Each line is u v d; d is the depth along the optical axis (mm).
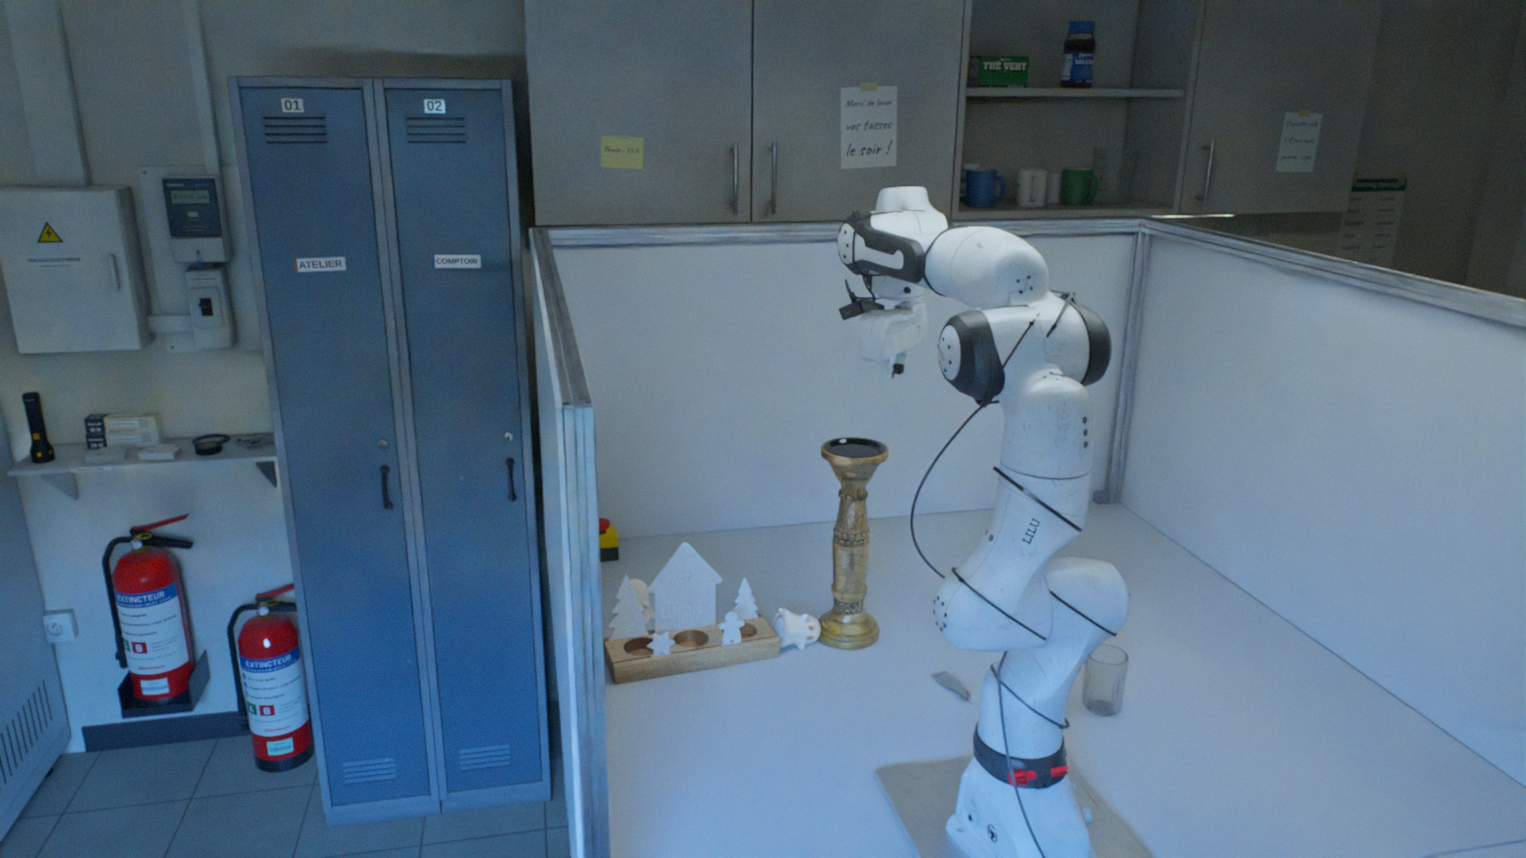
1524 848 1469
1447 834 1490
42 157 2502
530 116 2443
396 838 2661
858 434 2460
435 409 2426
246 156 2192
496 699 2672
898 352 1812
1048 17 2908
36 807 2761
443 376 2407
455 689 2641
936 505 2560
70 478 2739
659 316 2276
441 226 2311
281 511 2905
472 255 2342
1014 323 1314
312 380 2351
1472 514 1653
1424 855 1451
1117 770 1619
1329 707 1788
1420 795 1571
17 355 2655
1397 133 3270
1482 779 1609
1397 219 3358
